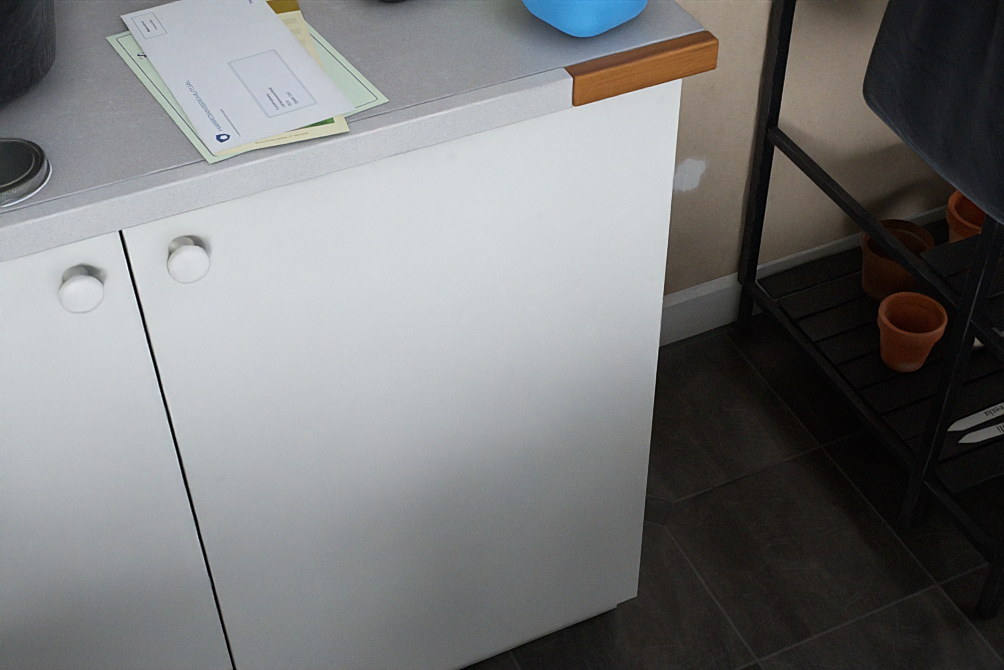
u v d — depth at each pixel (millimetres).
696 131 1846
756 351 2072
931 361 1902
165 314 1075
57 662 1277
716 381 2026
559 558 1519
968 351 1601
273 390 1176
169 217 1020
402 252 1139
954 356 1605
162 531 1227
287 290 1112
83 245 1004
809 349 1927
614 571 1584
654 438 1945
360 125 1028
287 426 1210
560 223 1195
